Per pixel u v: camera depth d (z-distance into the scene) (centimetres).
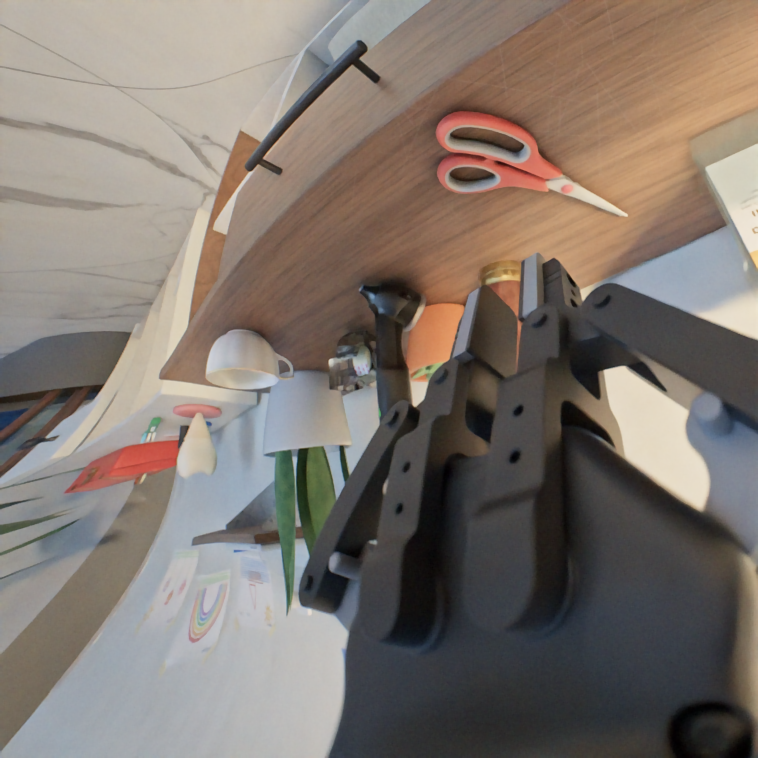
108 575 136.3
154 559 92.7
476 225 31.7
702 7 19.2
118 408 75.2
